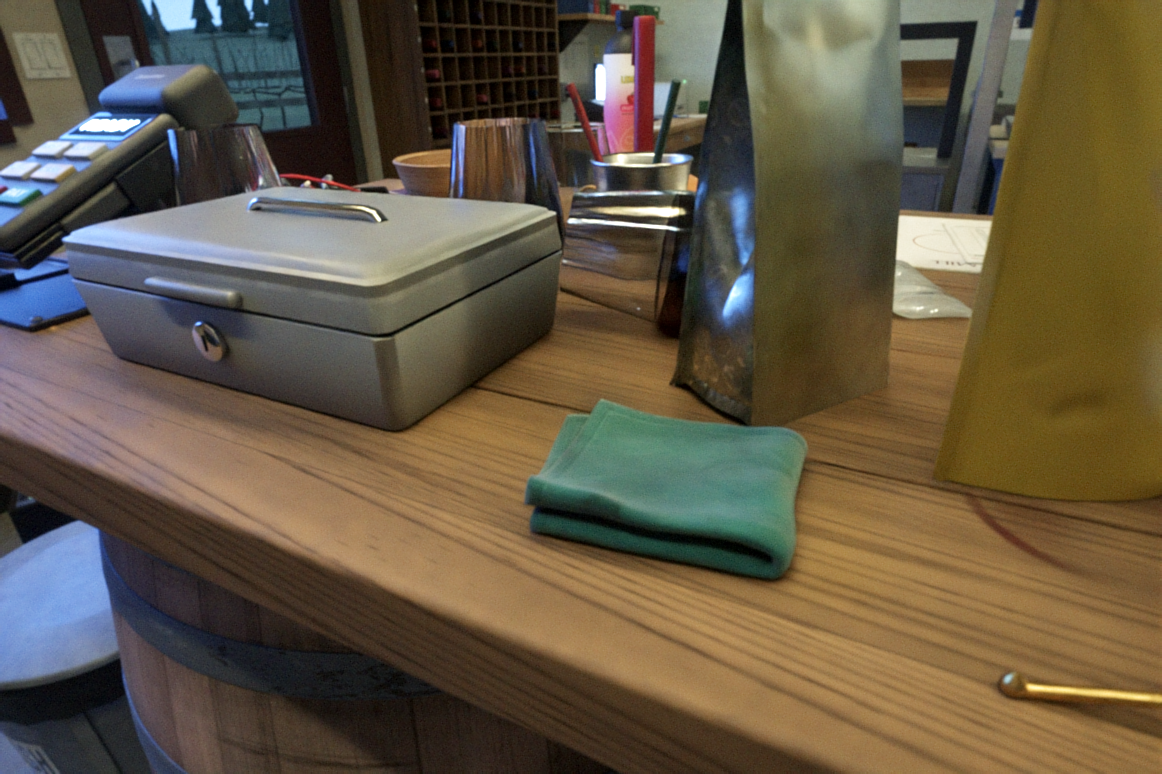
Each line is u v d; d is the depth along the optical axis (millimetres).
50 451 320
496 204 408
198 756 487
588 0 4000
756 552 228
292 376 336
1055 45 202
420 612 224
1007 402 251
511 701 221
